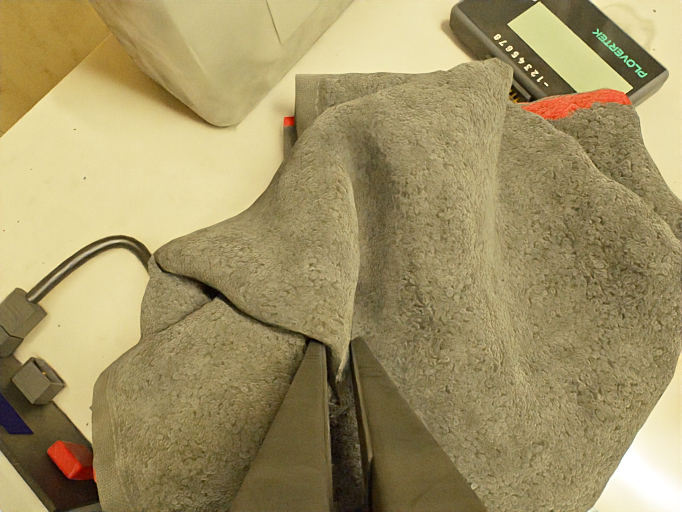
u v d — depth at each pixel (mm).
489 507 182
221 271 189
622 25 259
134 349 196
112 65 286
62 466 194
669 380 190
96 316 249
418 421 142
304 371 169
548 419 184
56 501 179
